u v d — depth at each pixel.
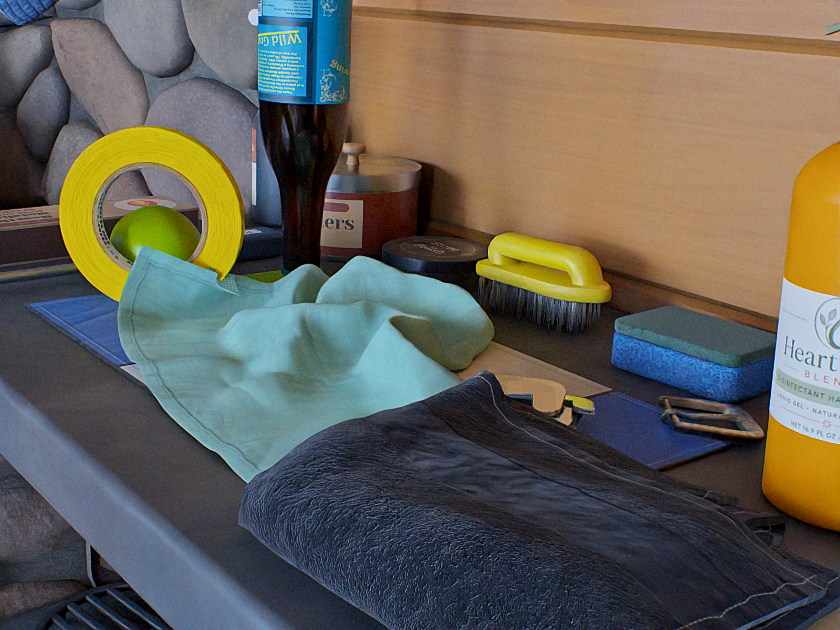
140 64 1.380
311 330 0.719
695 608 0.403
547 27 0.913
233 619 0.455
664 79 0.822
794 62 0.736
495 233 0.993
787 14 0.735
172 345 0.738
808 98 0.732
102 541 0.562
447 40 1.008
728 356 0.675
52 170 1.645
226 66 1.206
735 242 0.793
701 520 0.456
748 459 0.605
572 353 0.768
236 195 0.791
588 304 0.890
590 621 0.386
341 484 0.466
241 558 0.479
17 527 1.023
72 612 1.009
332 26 0.850
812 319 0.511
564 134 0.910
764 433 0.642
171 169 0.788
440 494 0.466
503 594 0.397
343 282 0.783
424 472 0.487
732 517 0.476
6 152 1.812
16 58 1.701
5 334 0.757
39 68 1.691
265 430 0.605
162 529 0.505
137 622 1.024
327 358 0.711
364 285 0.786
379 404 0.643
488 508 0.454
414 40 1.045
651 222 0.851
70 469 0.584
